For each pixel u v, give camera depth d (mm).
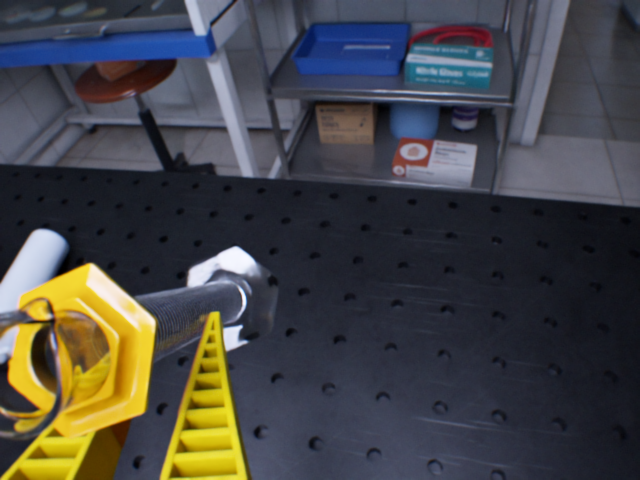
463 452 347
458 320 428
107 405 115
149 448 378
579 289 433
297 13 1630
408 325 431
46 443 137
